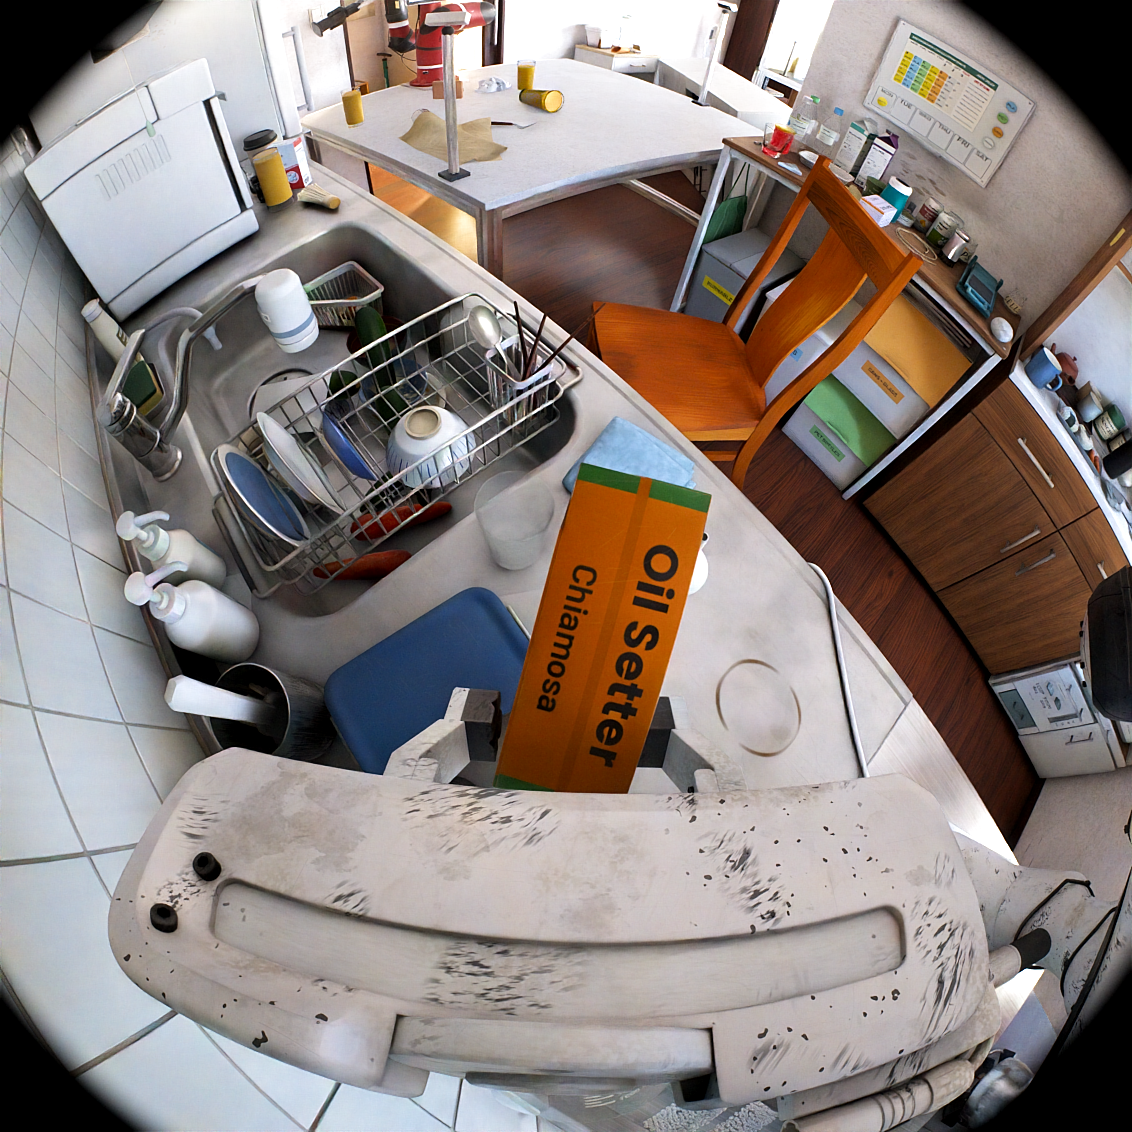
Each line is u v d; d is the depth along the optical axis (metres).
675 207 1.863
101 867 0.154
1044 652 1.083
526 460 0.784
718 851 0.088
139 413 0.443
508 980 0.066
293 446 0.538
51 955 0.080
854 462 1.488
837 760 0.478
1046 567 0.968
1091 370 0.753
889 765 0.477
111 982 0.102
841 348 0.851
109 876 0.155
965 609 1.348
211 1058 0.113
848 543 1.549
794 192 1.280
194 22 0.350
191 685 0.277
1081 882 0.209
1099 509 0.725
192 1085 0.087
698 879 0.083
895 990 0.052
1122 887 0.509
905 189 0.805
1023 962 0.051
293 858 0.082
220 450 0.429
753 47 1.999
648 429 0.602
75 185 0.332
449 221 2.014
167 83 0.312
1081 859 0.764
